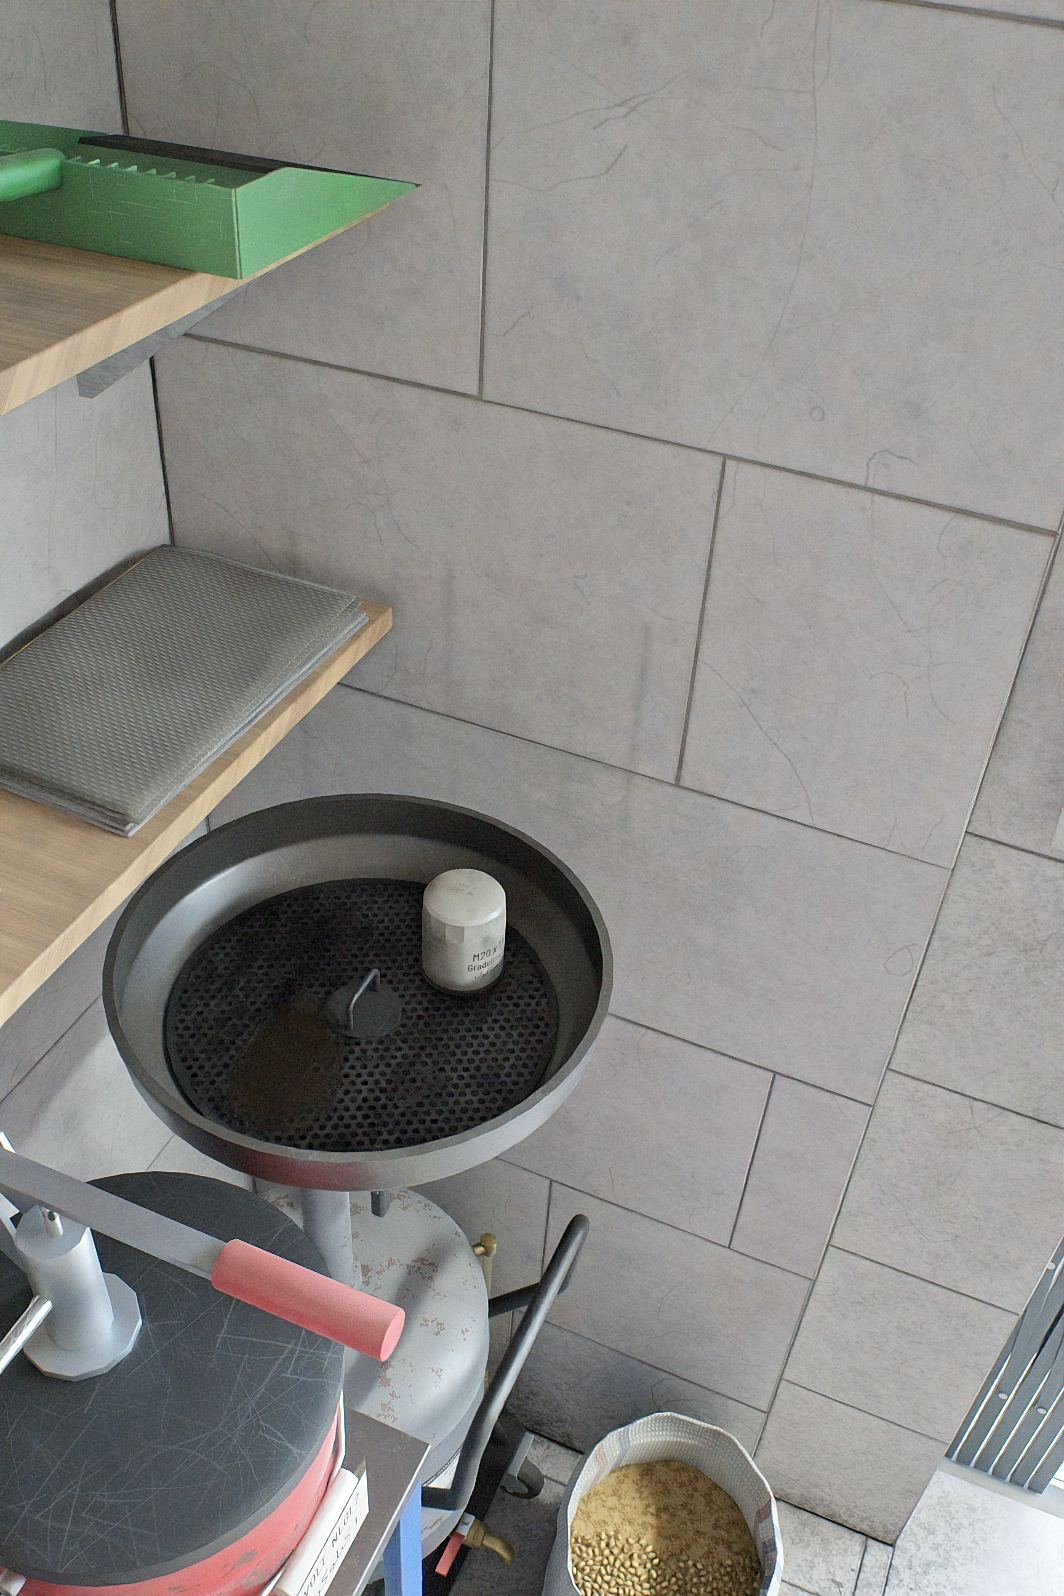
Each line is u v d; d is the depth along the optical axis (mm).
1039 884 1099
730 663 1038
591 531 1021
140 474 1123
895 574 943
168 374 1093
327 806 1184
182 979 1099
